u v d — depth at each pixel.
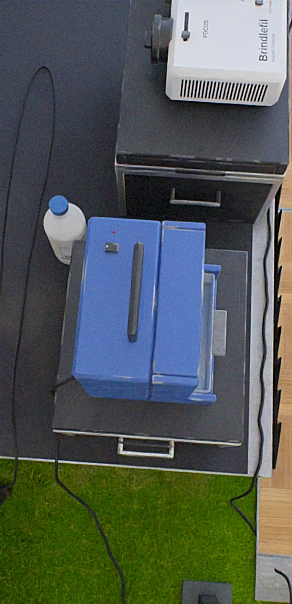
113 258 0.797
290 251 1.547
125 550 1.347
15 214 1.369
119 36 1.513
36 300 1.309
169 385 0.760
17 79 1.475
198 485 1.388
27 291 1.315
